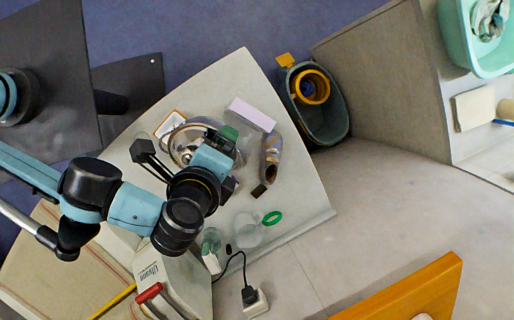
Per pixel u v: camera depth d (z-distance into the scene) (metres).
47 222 0.601
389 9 0.264
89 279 0.770
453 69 0.288
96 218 0.202
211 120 0.310
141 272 0.649
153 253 0.637
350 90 0.759
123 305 0.849
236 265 0.870
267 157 0.585
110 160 0.595
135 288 0.801
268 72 0.922
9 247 1.506
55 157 0.470
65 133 0.432
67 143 0.452
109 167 0.194
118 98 0.844
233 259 0.883
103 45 0.717
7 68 0.245
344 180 0.834
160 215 0.213
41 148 0.442
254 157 0.629
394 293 0.241
